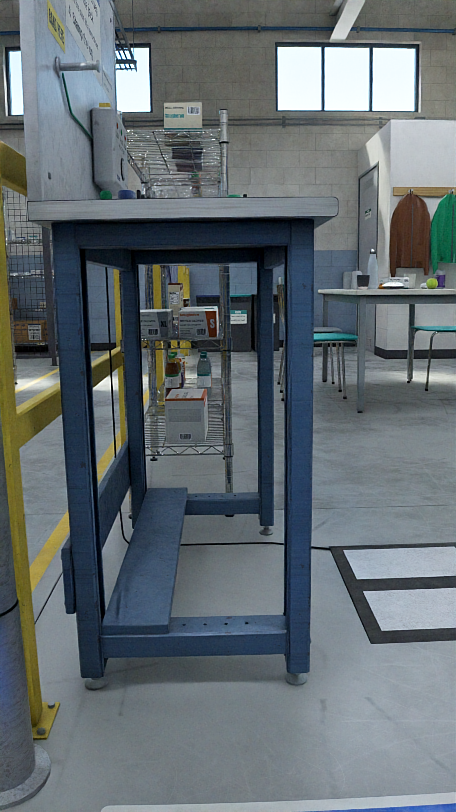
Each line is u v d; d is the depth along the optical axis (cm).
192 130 192.8
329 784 96.6
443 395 447.5
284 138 776.5
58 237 104.4
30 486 250.9
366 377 541.4
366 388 482.8
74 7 126.1
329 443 314.3
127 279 181.6
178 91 763.3
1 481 89.1
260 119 768.6
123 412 245.9
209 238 105.5
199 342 771.0
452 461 278.4
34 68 97.9
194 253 181.2
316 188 788.2
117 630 117.8
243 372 583.8
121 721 112.2
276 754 103.5
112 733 109.0
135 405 188.2
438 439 319.0
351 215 795.2
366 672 125.9
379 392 463.7
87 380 116.4
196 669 128.0
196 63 758.0
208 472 267.6
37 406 119.9
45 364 671.7
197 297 761.2
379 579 165.7
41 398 124.4
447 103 773.3
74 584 115.7
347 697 118.1
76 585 115.5
